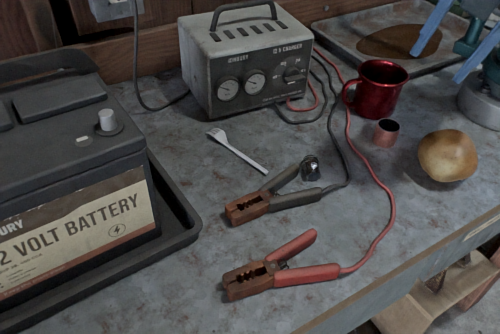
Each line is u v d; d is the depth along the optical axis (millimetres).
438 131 628
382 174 643
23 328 443
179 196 556
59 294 447
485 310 1452
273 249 534
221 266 514
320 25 971
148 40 781
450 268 1246
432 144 603
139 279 497
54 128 424
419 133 721
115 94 777
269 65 692
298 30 697
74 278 491
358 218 577
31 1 656
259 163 652
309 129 719
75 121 434
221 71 657
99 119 415
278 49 678
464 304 1429
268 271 484
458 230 582
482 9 426
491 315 1439
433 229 567
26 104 436
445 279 1218
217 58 638
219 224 561
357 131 719
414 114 762
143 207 483
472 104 740
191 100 771
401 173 646
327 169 647
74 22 722
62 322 455
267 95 734
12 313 457
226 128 714
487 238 752
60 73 501
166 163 645
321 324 522
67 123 431
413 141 704
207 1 922
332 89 805
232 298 472
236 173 634
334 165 654
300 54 705
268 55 677
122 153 416
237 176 629
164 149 669
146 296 481
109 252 497
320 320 495
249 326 459
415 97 803
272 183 587
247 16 731
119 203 457
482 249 1643
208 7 932
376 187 622
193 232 513
